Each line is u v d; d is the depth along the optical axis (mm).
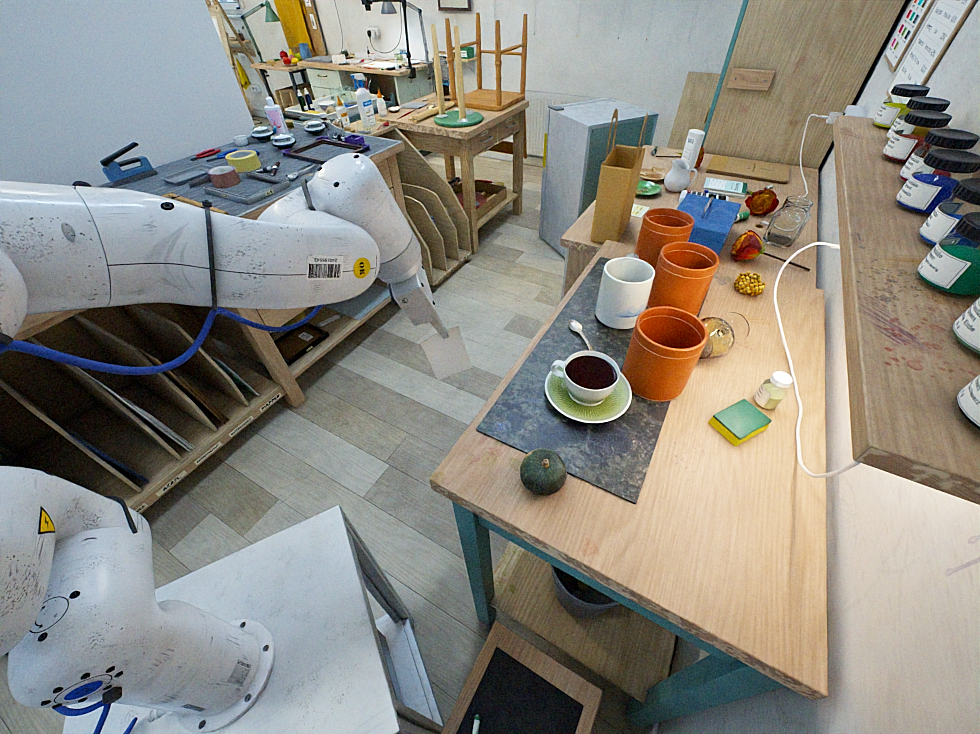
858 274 396
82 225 261
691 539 579
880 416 275
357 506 1565
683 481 643
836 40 1422
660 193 1514
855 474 599
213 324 1930
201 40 1848
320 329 2050
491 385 1995
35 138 1513
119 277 280
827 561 586
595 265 1091
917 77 948
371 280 411
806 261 1162
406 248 495
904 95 671
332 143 1867
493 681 791
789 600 522
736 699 631
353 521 1523
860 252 425
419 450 1738
